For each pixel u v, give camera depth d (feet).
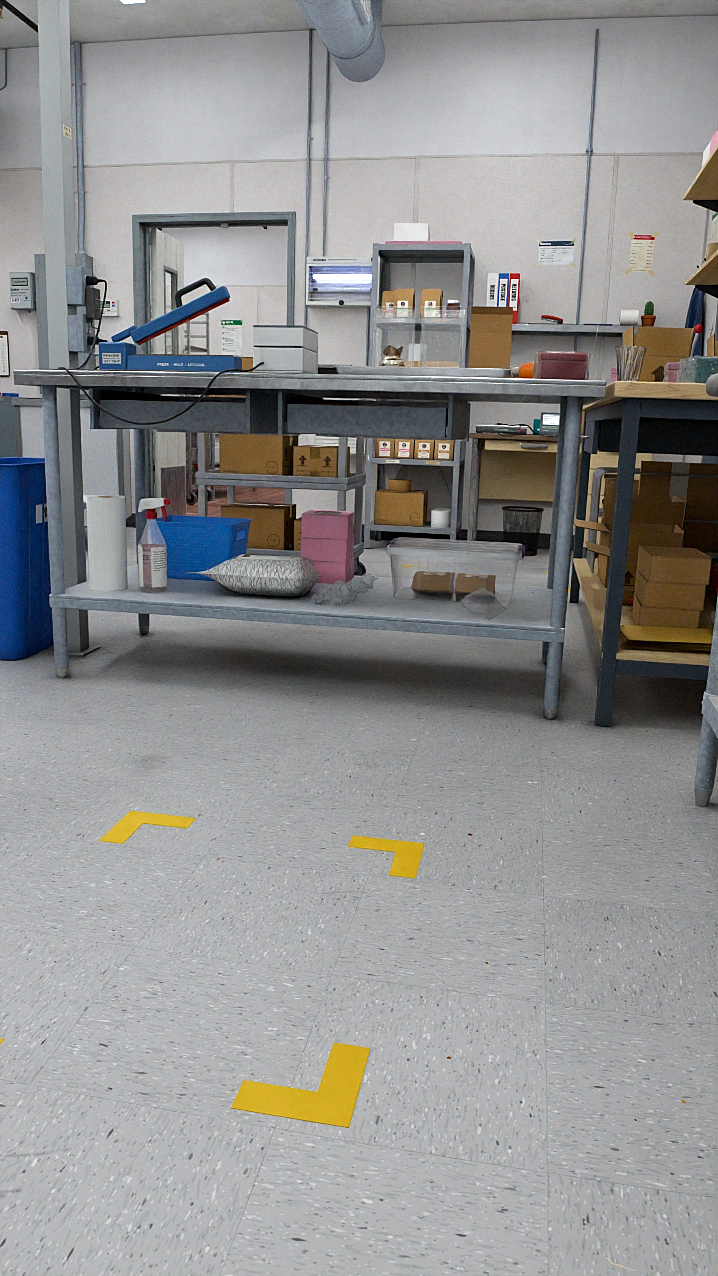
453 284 18.842
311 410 8.430
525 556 18.437
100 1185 3.027
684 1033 3.903
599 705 7.937
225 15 17.618
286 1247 2.818
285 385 7.717
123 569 9.041
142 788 6.358
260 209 19.211
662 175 17.652
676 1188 3.079
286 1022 3.915
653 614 8.587
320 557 9.692
